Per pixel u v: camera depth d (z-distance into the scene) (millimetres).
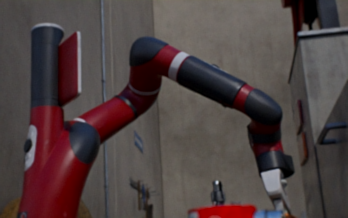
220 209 510
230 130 7947
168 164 7926
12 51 2866
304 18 2497
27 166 1290
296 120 2086
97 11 4888
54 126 1320
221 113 8035
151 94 1728
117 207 4940
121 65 5750
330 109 1795
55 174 1260
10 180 2687
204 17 8497
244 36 8323
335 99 1802
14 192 2721
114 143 5077
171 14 8585
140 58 1640
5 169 2641
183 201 7750
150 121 7383
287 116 7895
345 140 1274
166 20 8567
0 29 2739
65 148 1296
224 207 511
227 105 1561
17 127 2836
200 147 7934
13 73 2851
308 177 1986
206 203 7700
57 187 1249
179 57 1604
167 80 8287
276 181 1468
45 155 1286
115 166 5017
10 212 2450
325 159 1590
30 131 1322
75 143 1307
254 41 8280
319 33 1860
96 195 4261
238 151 7846
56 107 1339
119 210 5009
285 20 8309
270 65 8142
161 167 7931
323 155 1619
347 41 1852
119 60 5669
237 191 7691
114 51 5460
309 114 1804
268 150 1580
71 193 1263
